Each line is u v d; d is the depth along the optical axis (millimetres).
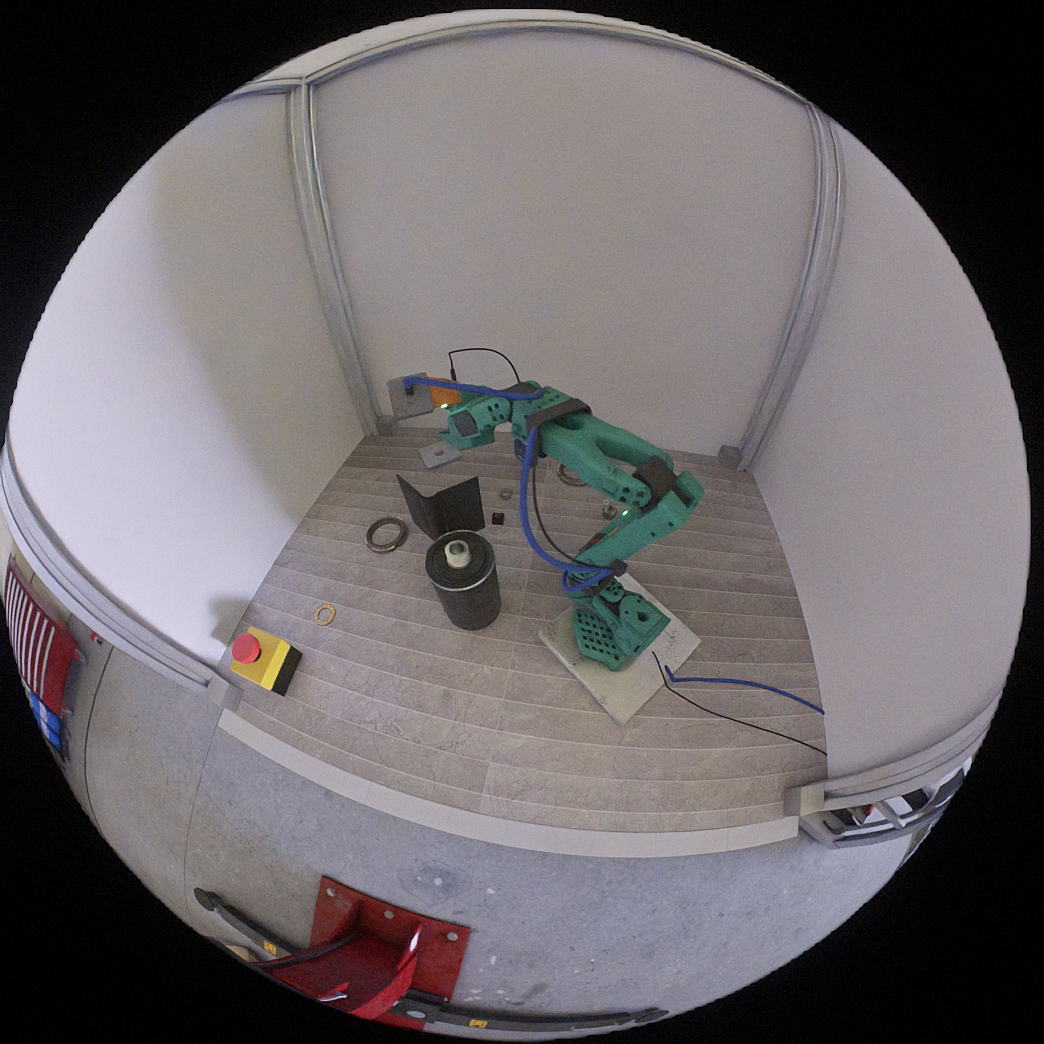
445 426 739
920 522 201
